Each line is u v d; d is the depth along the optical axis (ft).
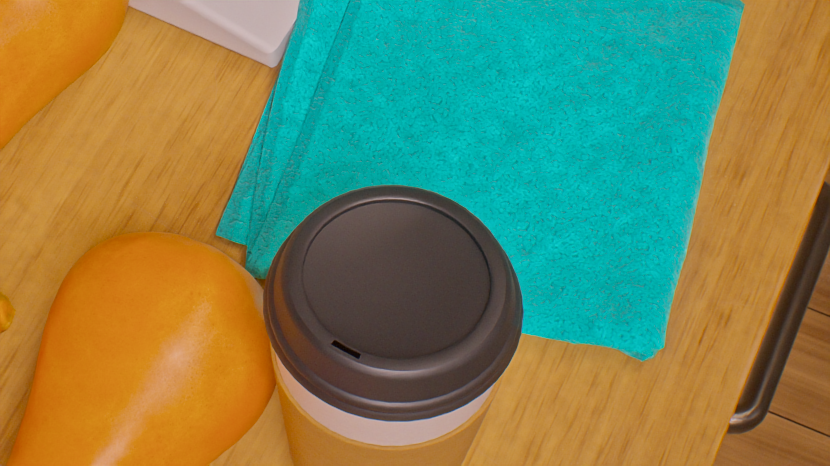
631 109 2.369
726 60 2.413
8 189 2.314
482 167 2.323
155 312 1.989
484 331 1.834
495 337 1.838
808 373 5.400
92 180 2.324
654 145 2.334
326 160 2.319
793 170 2.370
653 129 2.345
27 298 2.241
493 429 2.180
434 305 1.854
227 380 1.998
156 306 1.991
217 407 2.000
